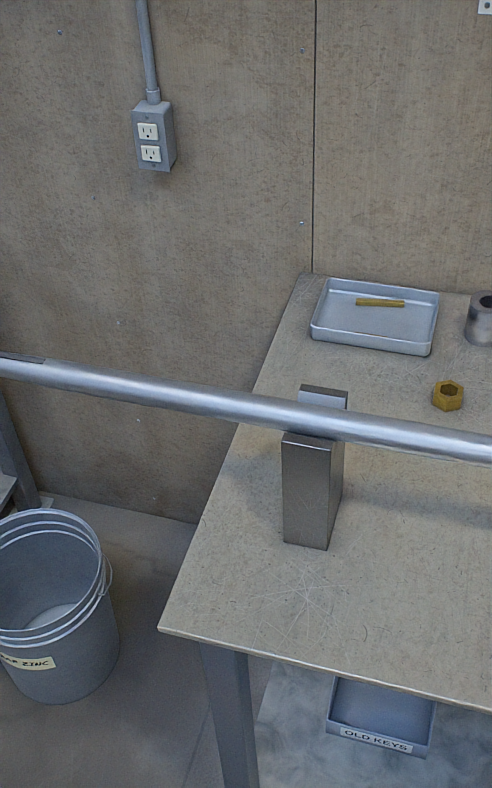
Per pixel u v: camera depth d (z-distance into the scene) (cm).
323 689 168.5
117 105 138.6
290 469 97.2
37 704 187.5
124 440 204.1
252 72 127.7
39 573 194.5
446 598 101.4
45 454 218.4
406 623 99.2
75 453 214.1
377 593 102.3
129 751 179.0
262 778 156.5
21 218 162.5
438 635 97.9
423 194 133.9
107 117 140.8
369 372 130.7
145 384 100.6
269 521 110.8
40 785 174.7
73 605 204.9
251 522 110.8
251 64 126.9
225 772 138.9
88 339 181.7
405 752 157.9
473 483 114.0
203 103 133.8
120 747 179.7
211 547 108.2
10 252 169.9
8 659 172.4
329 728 160.1
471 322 132.2
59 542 187.9
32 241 165.9
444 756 158.0
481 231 135.6
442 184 131.8
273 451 119.7
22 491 216.5
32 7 130.6
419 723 162.3
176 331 172.2
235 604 102.0
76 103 140.6
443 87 120.9
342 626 99.3
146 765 176.7
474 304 130.7
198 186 145.3
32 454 220.2
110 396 102.3
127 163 146.2
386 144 129.7
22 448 219.6
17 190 157.7
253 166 139.3
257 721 164.3
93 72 135.5
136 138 136.3
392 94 123.8
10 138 149.7
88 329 179.5
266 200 143.3
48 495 230.8
